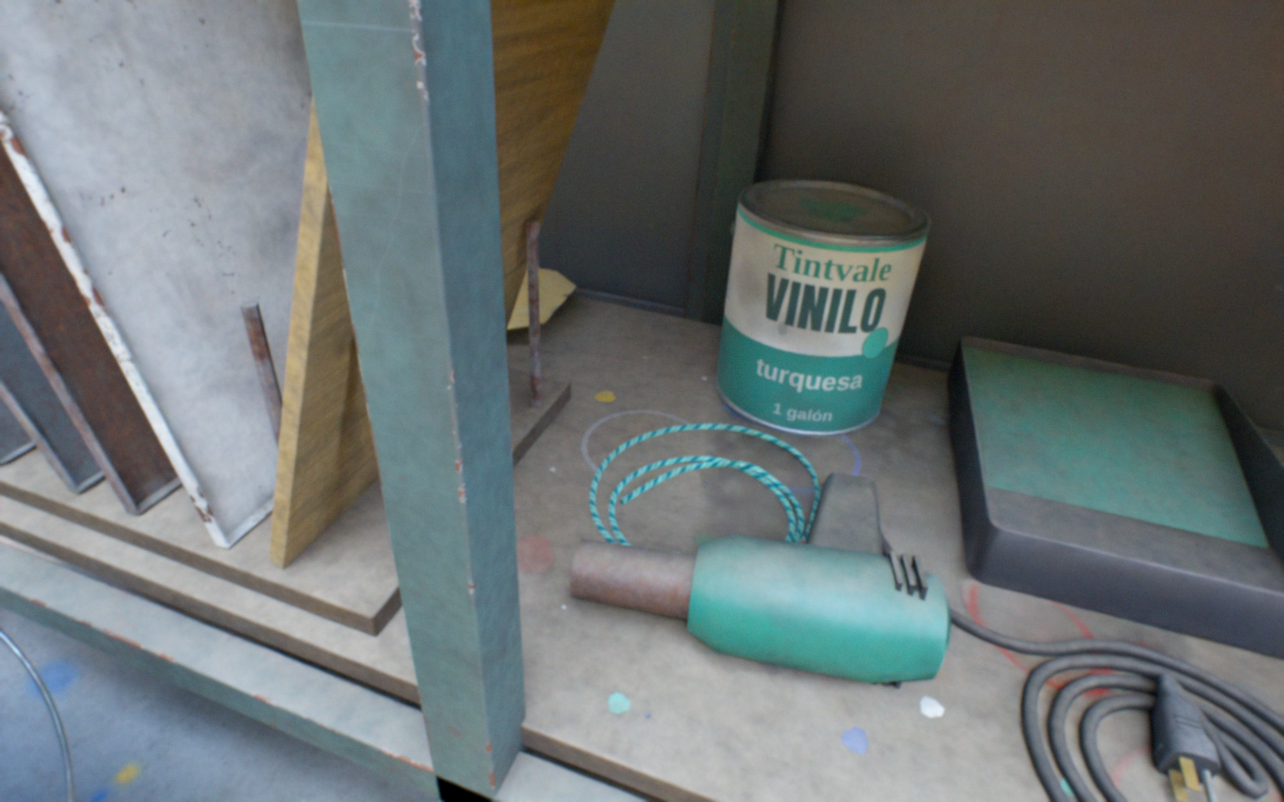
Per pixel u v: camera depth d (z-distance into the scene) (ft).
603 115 2.774
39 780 1.714
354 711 1.388
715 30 2.448
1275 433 2.477
